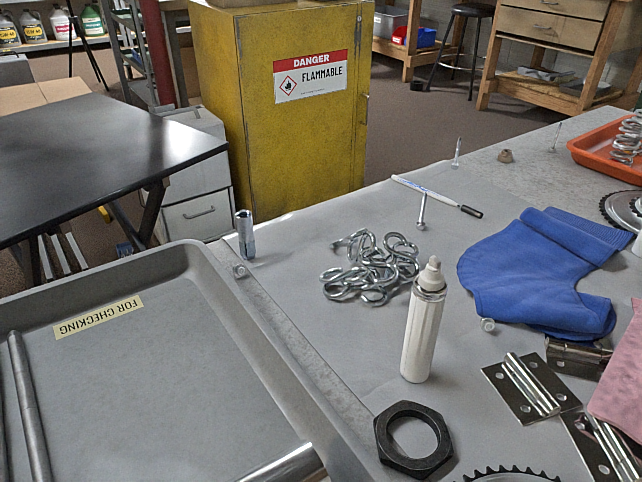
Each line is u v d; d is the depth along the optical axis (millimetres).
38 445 286
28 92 3043
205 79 1933
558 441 302
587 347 354
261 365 346
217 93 1870
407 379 339
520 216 483
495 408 322
